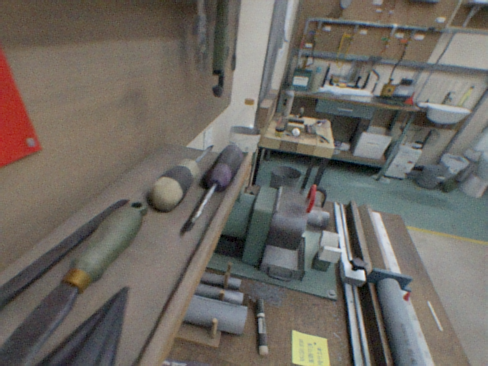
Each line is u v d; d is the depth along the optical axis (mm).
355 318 591
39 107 204
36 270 191
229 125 965
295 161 3509
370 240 788
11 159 190
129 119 323
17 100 184
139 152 365
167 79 391
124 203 278
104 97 271
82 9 219
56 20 199
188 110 502
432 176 3044
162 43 353
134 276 212
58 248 213
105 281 206
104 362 130
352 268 653
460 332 1635
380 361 504
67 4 205
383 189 3066
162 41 352
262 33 1153
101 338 133
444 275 2021
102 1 237
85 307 187
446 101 2996
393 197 2933
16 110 185
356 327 573
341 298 638
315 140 1681
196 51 393
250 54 1014
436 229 2502
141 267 220
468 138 3164
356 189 3015
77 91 235
